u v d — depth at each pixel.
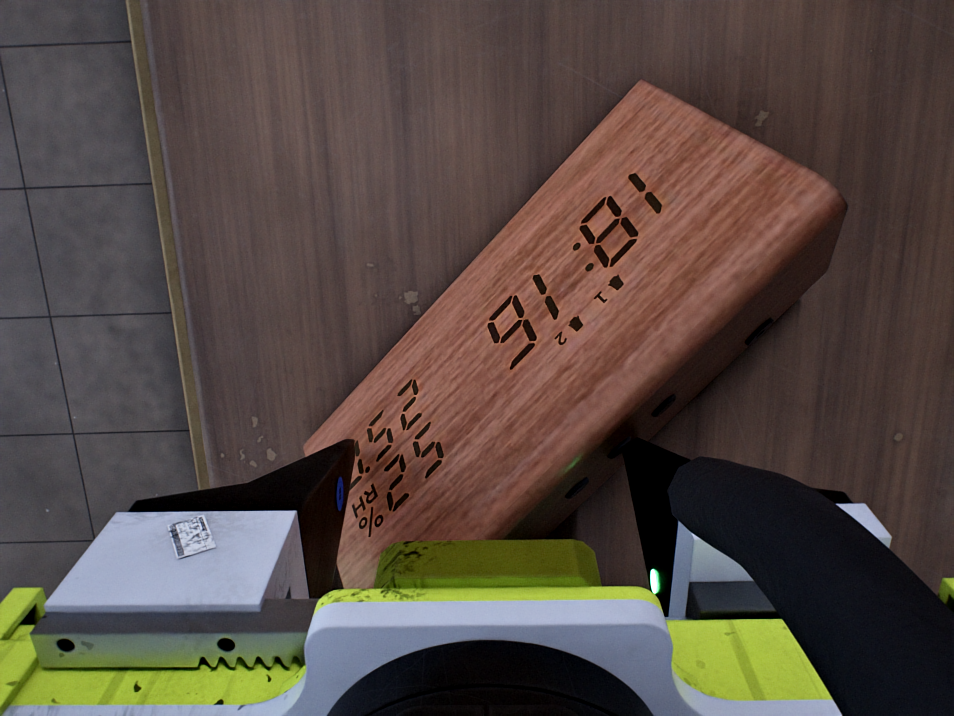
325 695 0.112
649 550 0.178
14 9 1.050
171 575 0.132
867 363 0.238
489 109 0.217
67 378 1.205
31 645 0.130
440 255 0.228
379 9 0.209
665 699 0.111
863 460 0.247
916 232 0.226
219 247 0.228
